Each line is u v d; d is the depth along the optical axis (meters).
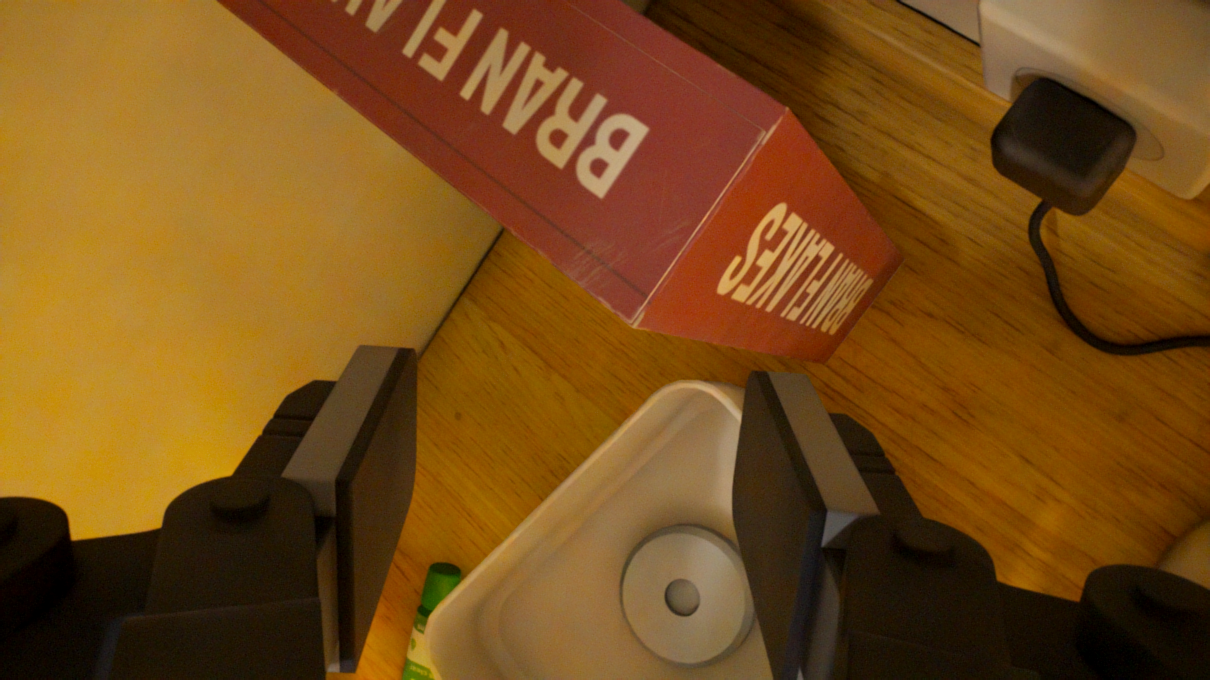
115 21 0.309
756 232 0.272
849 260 0.383
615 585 0.444
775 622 0.103
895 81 0.486
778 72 0.510
